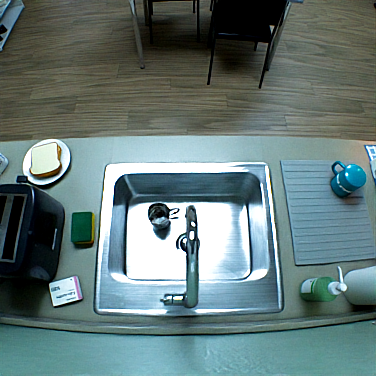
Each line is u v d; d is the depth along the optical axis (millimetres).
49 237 746
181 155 939
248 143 959
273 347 461
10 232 662
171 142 956
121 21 2507
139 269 969
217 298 776
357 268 807
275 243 832
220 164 924
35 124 2061
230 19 1649
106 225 848
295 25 2533
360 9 2738
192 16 2537
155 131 2035
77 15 2563
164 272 967
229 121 2075
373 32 2579
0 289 770
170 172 915
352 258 812
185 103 2130
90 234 807
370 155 952
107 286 783
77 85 2200
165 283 789
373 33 2572
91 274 796
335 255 814
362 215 863
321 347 419
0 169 894
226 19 1651
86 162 927
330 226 848
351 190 828
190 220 499
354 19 2645
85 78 2227
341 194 871
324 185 900
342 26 2576
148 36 2418
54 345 458
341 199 883
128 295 775
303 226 847
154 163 922
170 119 2074
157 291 781
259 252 902
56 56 2336
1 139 2014
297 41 2438
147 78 2222
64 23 2518
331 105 2160
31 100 2149
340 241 832
